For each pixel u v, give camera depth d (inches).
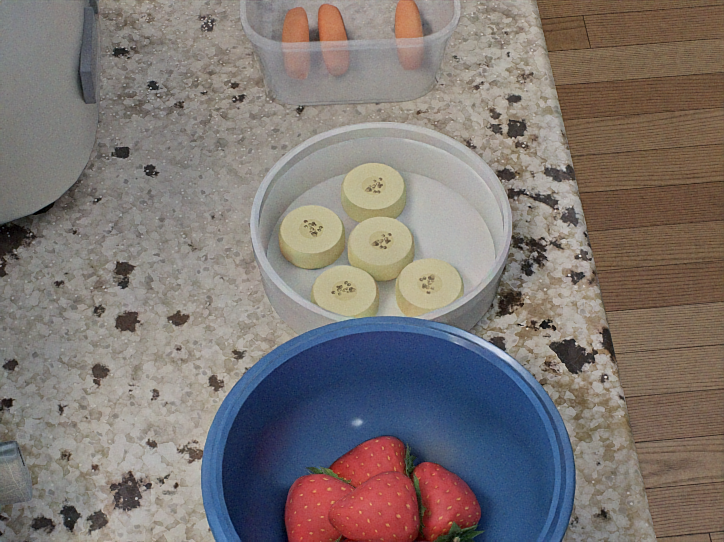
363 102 40.11
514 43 41.14
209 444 31.54
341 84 40.43
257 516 33.09
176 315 36.73
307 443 34.03
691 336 80.54
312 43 41.17
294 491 32.78
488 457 33.78
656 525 74.97
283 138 39.50
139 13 41.75
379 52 41.00
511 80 40.48
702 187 85.56
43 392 35.65
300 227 37.13
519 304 36.86
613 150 86.93
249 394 32.14
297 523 32.59
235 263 37.50
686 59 90.41
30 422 35.24
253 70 40.68
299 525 32.57
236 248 37.73
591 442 34.92
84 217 38.23
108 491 34.33
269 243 37.55
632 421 77.94
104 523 33.92
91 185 38.74
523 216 38.20
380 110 39.97
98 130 39.65
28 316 36.73
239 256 37.60
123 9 41.82
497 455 33.67
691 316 81.18
